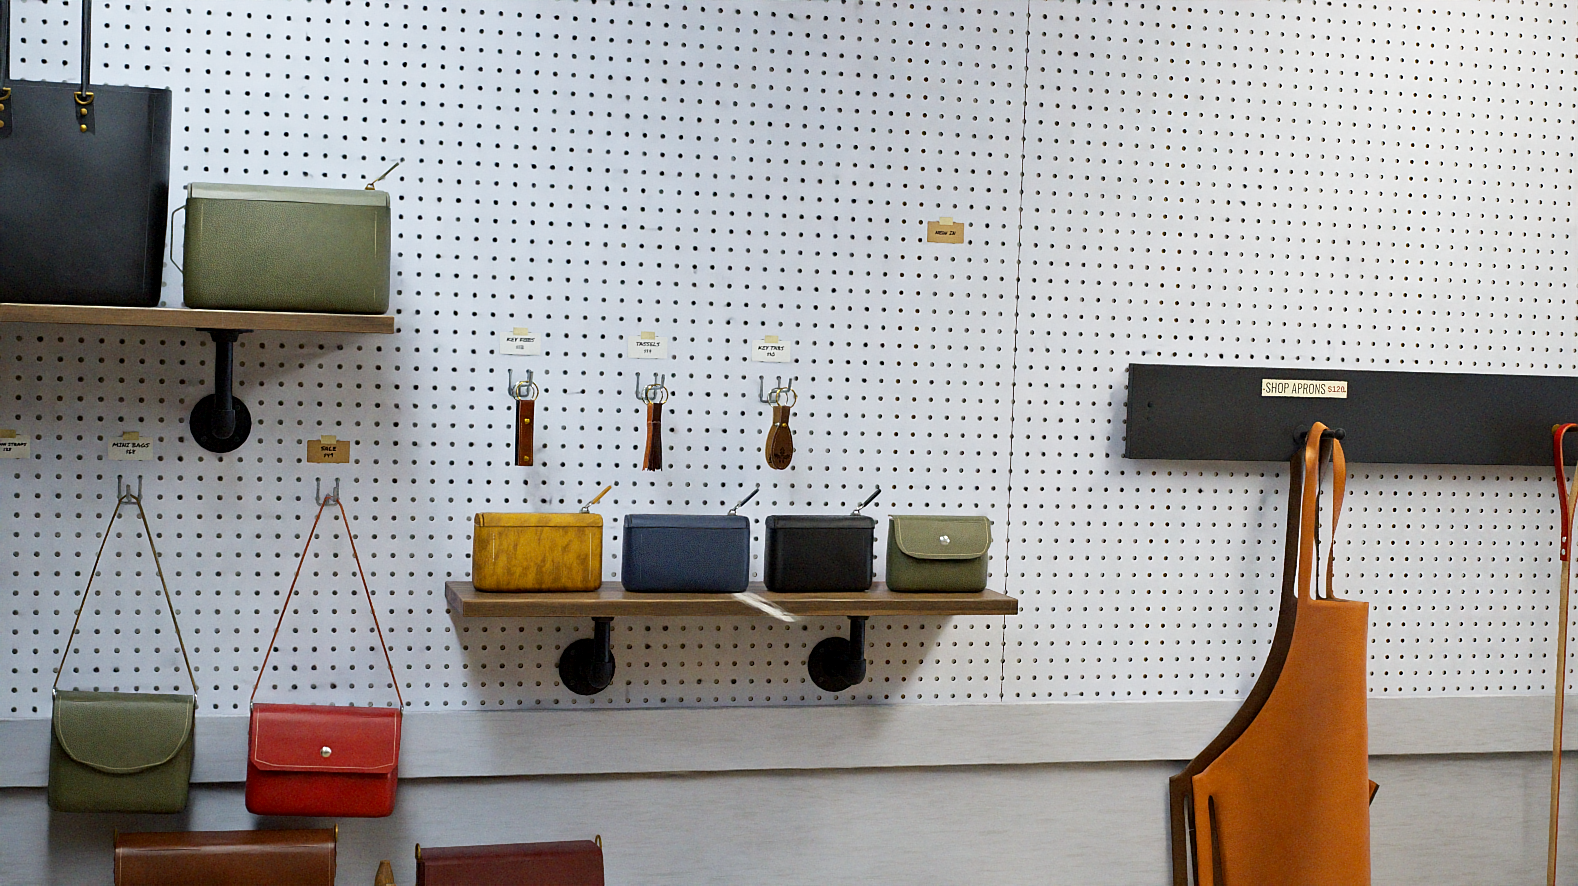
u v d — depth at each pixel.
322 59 2.935
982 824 3.262
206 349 2.919
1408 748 3.426
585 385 3.059
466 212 3.000
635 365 3.076
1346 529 3.394
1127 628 3.305
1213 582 3.338
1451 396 3.384
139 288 2.719
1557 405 3.436
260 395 2.941
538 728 3.053
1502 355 3.448
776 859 3.179
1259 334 3.333
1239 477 3.339
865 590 3.078
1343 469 3.256
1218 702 3.332
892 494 3.191
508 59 3.002
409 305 2.987
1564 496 3.398
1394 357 3.397
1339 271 3.362
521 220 3.021
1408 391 3.364
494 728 3.036
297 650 2.976
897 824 3.225
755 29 3.097
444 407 3.008
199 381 2.919
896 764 3.199
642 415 3.084
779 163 3.114
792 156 3.118
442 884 2.876
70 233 2.691
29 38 2.835
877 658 3.201
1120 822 3.322
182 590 2.930
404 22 2.961
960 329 3.203
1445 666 3.456
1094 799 3.308
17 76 2.834
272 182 2.928
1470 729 3.454
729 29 3.082
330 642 2.987
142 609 2.918
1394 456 3.365
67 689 2.899
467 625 3.036
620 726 3.084
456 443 3.016
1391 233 3.382
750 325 3.117
